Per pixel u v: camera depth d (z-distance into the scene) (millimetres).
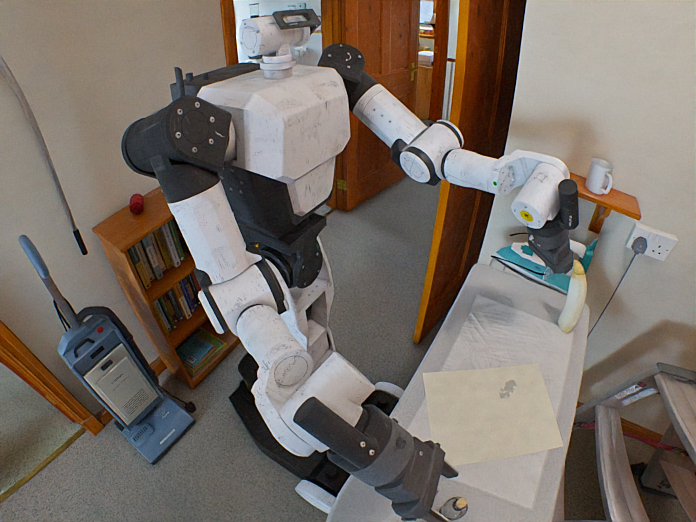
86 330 1060
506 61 1252
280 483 1313
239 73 644
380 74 2421
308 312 1026
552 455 568
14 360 1007
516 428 626
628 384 882
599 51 744
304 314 897
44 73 850
